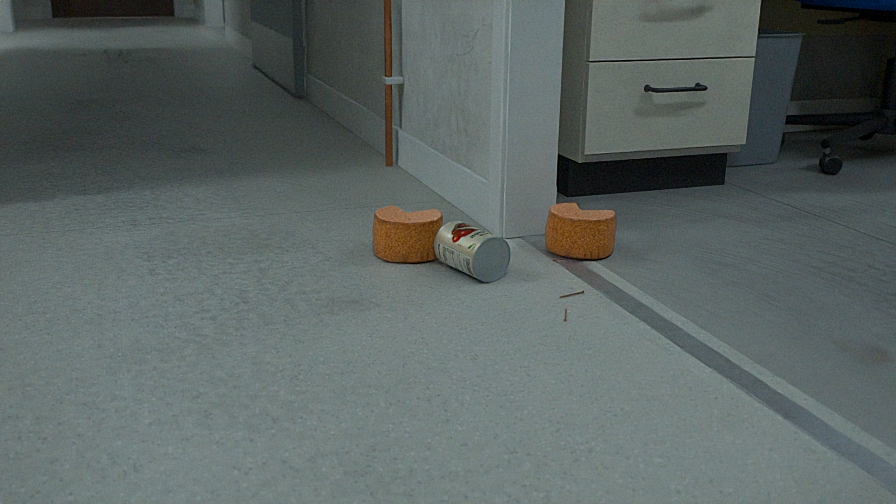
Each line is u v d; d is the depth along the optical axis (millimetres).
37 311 1423
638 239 1812
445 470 996
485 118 1849
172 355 1273
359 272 1611
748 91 2120
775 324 1400
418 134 2272
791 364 1263
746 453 1036
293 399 1151
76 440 1050
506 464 1009
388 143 2391
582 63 1993
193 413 1114
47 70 4264
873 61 2983
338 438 1060
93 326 1369
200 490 955
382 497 946
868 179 2320
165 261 1658
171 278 1572
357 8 2712
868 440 1067
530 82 1730
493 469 999
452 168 2026
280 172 2335
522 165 1774
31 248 1723
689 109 2082
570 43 2037
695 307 1465
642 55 2004
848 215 1995
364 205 2038
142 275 1585
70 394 1159
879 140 2816
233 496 945
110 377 1206
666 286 1556
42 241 1765
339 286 1542
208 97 3521
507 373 1228
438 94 2104
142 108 3262
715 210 2024
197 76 4108
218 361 1256
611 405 1144
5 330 1351
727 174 2359
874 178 2331
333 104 3073
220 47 5356
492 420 1104
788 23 2763
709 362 1263
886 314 1443
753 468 1006
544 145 1777
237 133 2830
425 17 2141
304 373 1223
